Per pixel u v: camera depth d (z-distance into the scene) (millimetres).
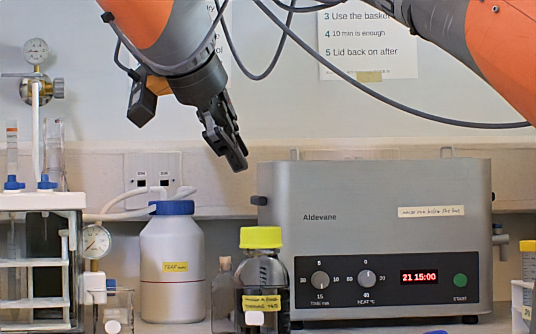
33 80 2039
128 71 1899
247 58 2192
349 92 2214
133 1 1747
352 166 1877
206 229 2180
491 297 1910
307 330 1878
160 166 2106
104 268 2156
